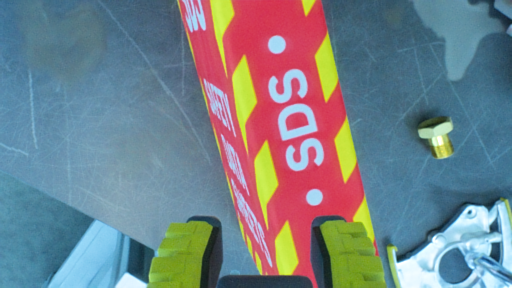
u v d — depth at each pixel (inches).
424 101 23.51
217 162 22.54
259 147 12.18
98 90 21.39
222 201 22.83
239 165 15.88
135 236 22.50
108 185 22.01
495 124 24.17
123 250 30.62
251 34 11.77
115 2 20.99
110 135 21.72
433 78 23.41
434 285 24.50
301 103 12.17
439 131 22.52
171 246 8.52
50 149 21.46
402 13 22.76
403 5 22.72
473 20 23.28
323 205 12.62
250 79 11.91
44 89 21.08
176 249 8.47
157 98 21.78
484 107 23.97
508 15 22.32
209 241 8.77
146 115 21.81
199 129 22.22
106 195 22.06
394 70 23.09
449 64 23.42
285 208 12.49
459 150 24.10
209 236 8.89
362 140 23.36
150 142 22.00
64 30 20.87
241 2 11.63
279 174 12.34
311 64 12.07
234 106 13.03
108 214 22.19
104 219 22.20
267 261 15.85
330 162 12.48
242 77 11.88
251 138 12.16
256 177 12.79
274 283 5.53
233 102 13.00
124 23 21.15
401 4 22.70
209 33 13.76
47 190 21.68
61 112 21.31
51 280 52.83
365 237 8.64
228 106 14.30
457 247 24.82
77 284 51.74
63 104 21.27
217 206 22.83
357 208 12.76
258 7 11.70
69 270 51.86
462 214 24.18
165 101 21.84
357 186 12.67
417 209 24.24
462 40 23.34
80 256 51.81
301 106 12.18
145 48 21.41
